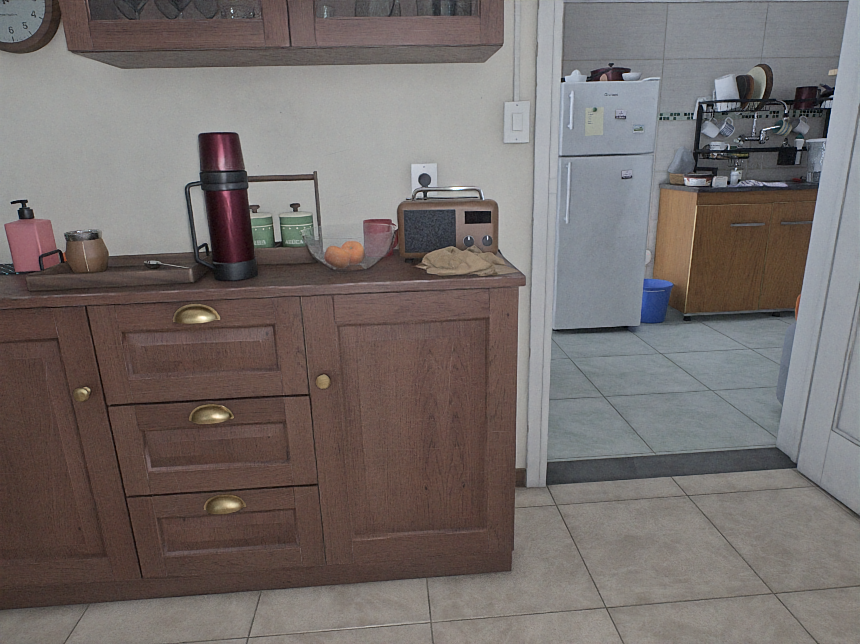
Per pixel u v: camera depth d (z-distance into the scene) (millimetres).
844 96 1810
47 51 1509
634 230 3448
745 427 2381
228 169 1274
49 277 1283
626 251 3482
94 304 1256
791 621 1410
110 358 1306
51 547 1436
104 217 1641
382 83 1597
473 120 1645
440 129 1645
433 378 1385
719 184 3600
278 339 1325
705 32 3778
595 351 3314
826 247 1916
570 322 3586
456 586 1555
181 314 1272
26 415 1331
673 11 3725
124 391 1332
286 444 1409
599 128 3260
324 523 1475
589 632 1395
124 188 1623
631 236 3457
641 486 1988
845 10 3807
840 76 1822
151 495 1420
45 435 1348
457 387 1397
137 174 1615
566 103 3207
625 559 1639
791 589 1511
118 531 1435
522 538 1740
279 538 1482
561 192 3348
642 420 2466
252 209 1531
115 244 1665
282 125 1608
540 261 1768
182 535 1454
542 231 1741
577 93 3197
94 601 1525
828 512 1820
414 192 1475
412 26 1308
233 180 1282
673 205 3863
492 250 1477
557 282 3504
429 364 1374
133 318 1285
